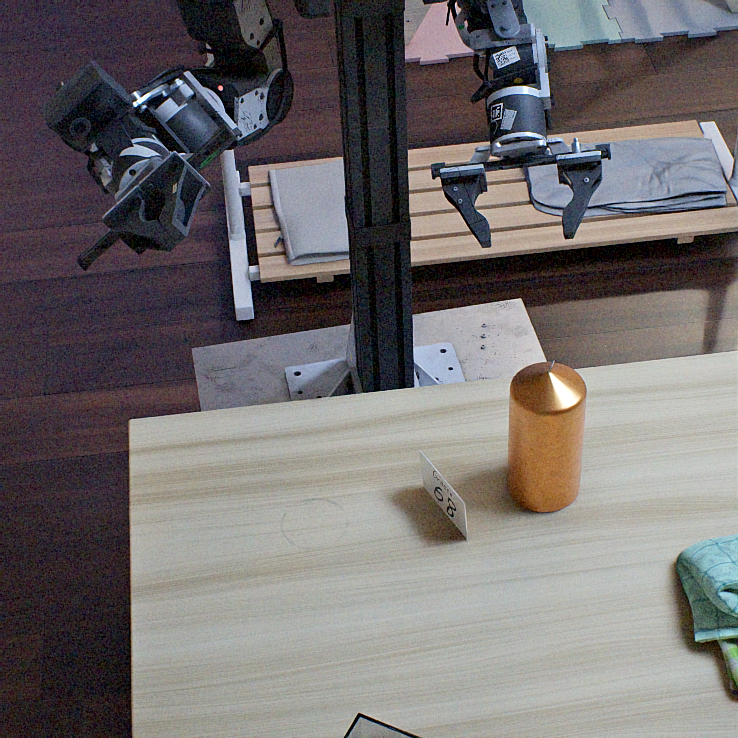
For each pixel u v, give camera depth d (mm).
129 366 2740
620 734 1301
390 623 1397
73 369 2740
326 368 2000
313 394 1965
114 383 2709
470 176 1522
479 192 1548
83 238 3017
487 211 2902
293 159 3183
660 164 2937
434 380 1927
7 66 3495
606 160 2956
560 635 1379
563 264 2898
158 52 3512
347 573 1441
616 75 3364
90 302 2874
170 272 2929
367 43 1531
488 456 1544
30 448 2600
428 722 1318
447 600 1413
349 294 2860
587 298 2824
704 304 2798
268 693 1347
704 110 3252
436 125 3252
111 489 2523
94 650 2286
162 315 2838
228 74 1560
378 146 1614
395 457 1548
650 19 3510
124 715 2200
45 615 2338
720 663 1350
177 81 1486
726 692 1328
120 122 1393
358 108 1579
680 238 2840
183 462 1555
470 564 1443
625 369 1628
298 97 3352
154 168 1326
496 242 2832
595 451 1543
